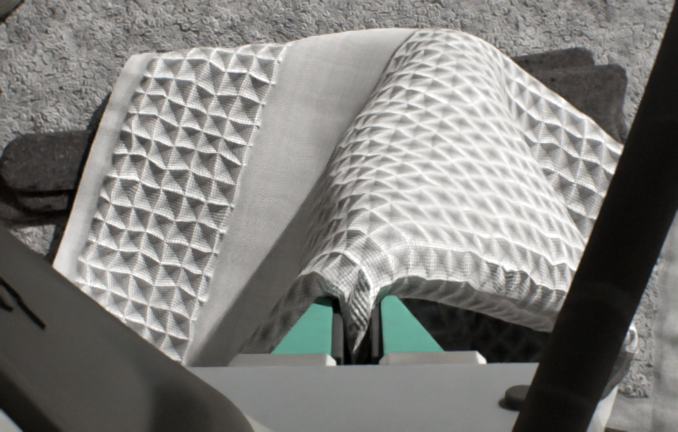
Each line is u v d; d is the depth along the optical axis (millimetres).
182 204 433
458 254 305
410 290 293
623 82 459
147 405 104
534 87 442
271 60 444
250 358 244
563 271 346
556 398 124
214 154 435
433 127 360
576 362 123
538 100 441
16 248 105
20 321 98
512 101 433
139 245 431
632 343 385
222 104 440
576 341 123
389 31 444
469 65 400
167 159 436
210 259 428
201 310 422
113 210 432
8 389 89
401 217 301
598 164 438
